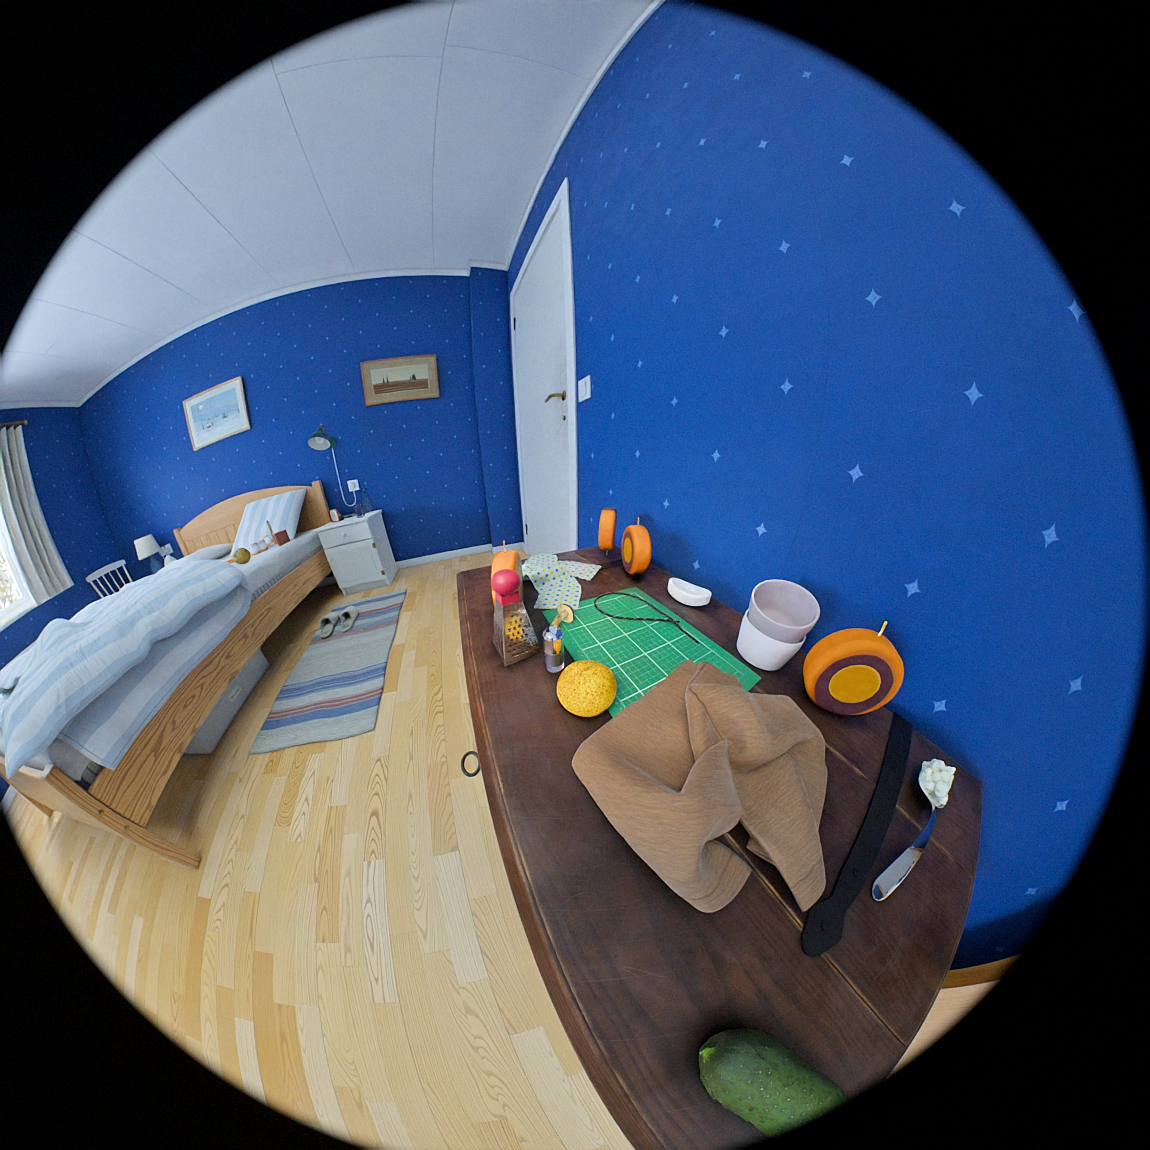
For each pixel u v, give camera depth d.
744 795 0.142
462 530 2.048
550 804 0.166
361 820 0.398
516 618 0.311
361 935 0.169
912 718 0.142
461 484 1.873
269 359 0.810
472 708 0.268
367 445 1.436
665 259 0.301
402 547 1.888
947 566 0.110
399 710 0.737
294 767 0.467
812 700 0.206
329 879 0.248
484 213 0.598
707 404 0.395
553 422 1.090
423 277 0.988
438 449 1.676
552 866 0.122
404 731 0.665
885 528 0.181
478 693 0.280
